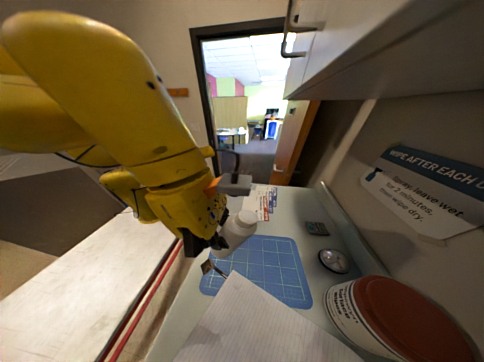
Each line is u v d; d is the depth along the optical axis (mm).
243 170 2799
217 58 4223
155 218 547
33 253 1196
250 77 6755
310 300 328
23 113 93
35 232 855
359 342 241
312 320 298
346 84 175
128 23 1103
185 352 260
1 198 696
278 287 353
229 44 3319
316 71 129
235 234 182
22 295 332
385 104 419
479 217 210
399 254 316
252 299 330
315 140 953
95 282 356
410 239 299
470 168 227
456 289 224
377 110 446
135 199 427
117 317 296
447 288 234
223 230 204
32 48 63
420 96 324
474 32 56
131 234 493
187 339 274
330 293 312
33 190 757
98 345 261
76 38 65
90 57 69
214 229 167
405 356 175
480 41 64
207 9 972
